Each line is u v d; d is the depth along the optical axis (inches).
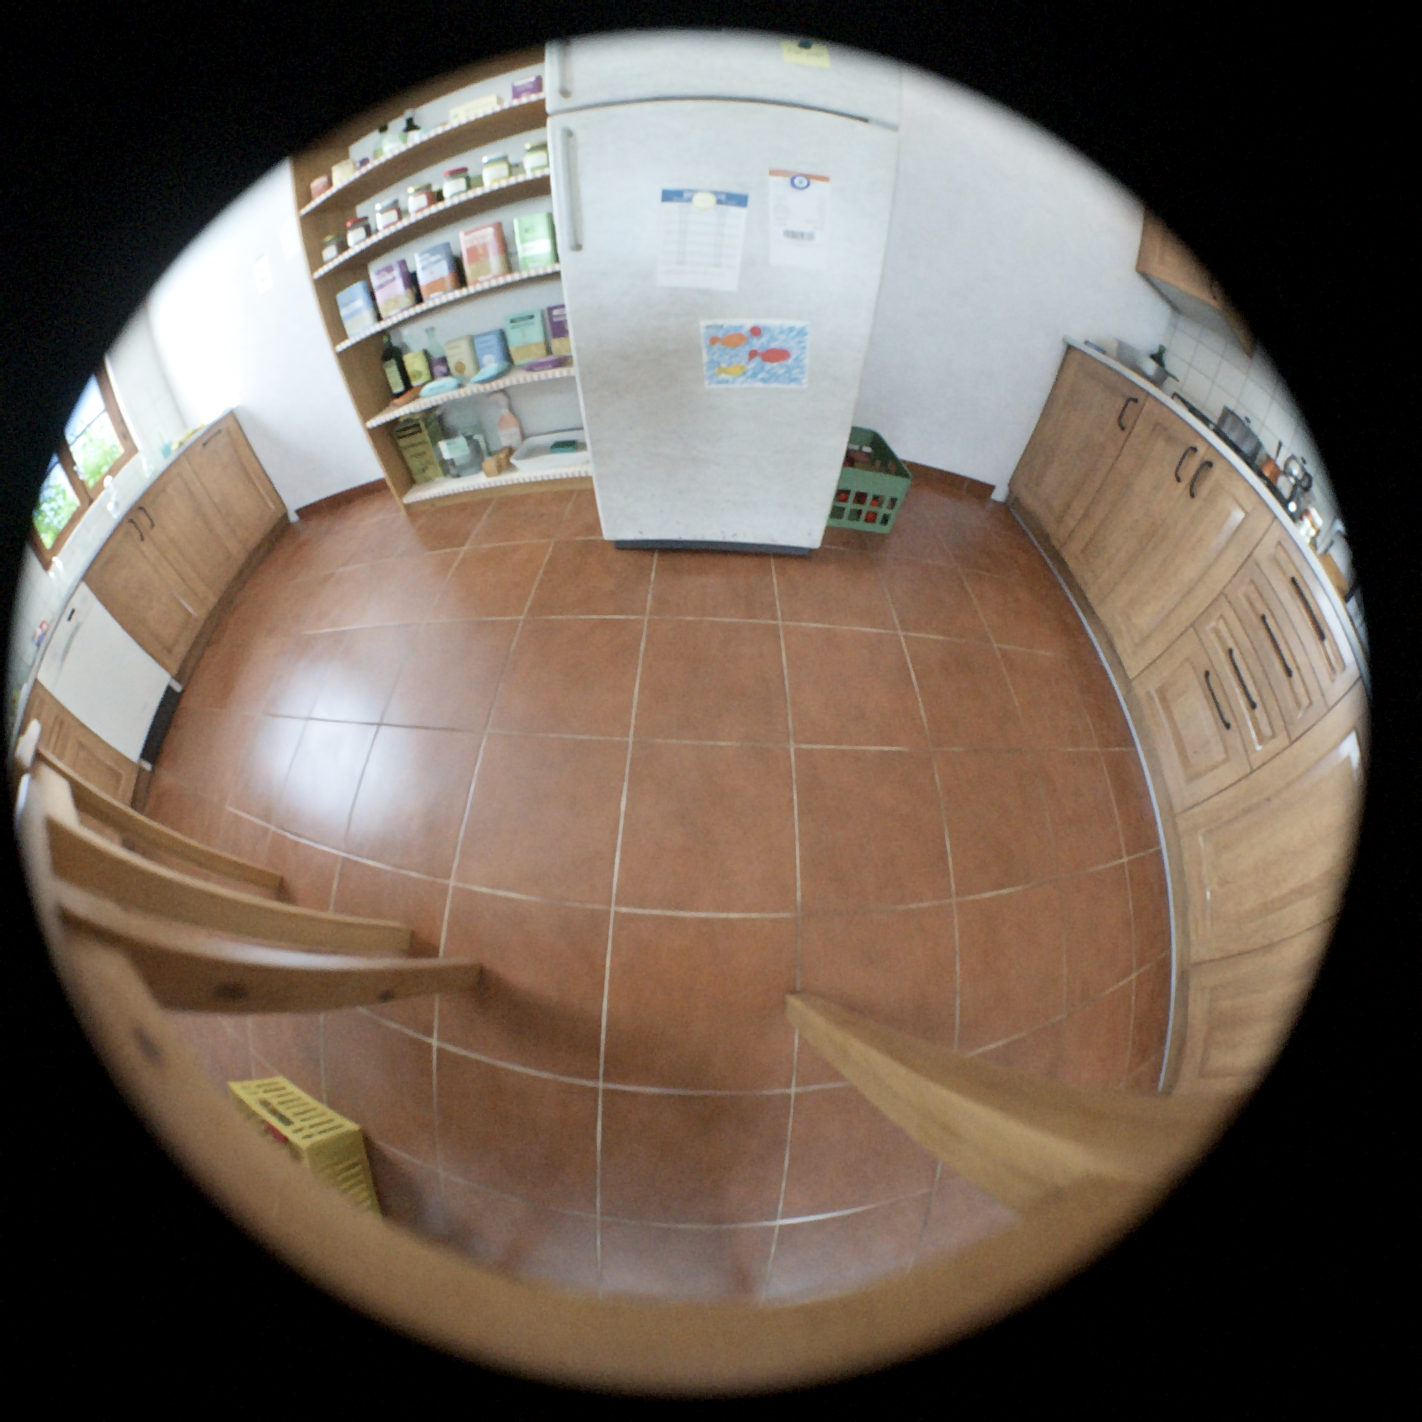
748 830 28.24
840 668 35.11
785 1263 9.93
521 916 25.03
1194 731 19.96
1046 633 38.35
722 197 11.62
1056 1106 2.96
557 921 24.99
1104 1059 14.32
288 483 49.89
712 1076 19.77
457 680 34.81
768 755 31.08
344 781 29.53
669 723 32.49
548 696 33.82
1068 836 26.25
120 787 18.50
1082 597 39.71
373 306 22.65
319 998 9.02
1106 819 26.51
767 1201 14.03
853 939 24.12
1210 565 15.45
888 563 42.70
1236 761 13.52
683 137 6.91
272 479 47.46
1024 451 44.23
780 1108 18.30
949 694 33.78
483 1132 16.31
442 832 27.79
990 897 24.61
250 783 28.69
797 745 31.46
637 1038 21.14
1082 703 33.30
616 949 24.17
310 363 30.35
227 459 33.30
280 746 31.12
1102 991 18.23
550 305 33.90
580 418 50.32
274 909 11.99
